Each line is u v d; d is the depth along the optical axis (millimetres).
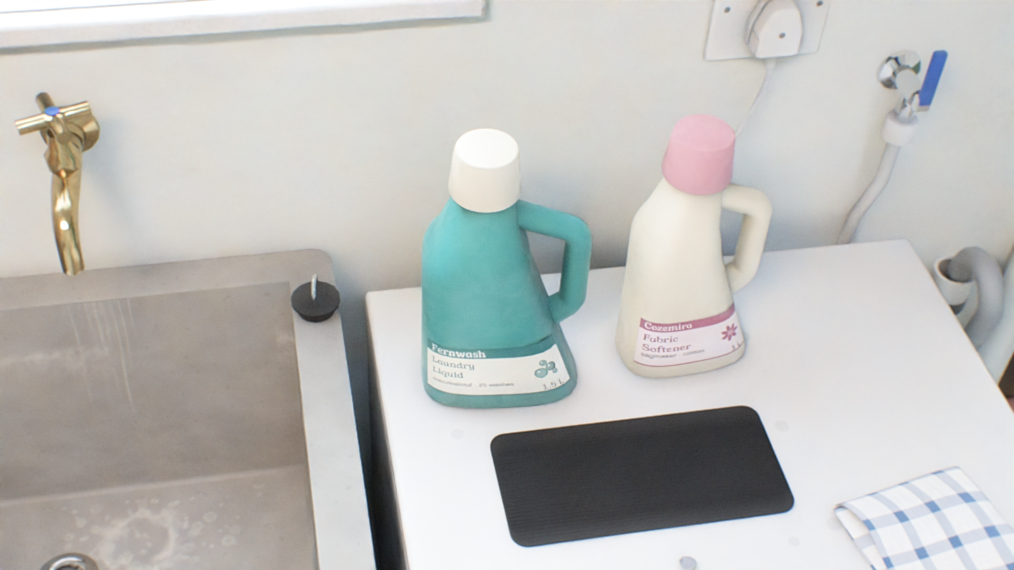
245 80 1180
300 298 1248
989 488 1173
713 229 1131
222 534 1426
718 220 1132
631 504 1142
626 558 1105
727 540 1122
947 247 1518
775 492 1157
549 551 1107
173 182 1246
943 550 1116
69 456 1411
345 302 1403
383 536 1426
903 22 1270
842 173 1401
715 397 1239
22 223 1248
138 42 1132
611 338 1289
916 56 1296
